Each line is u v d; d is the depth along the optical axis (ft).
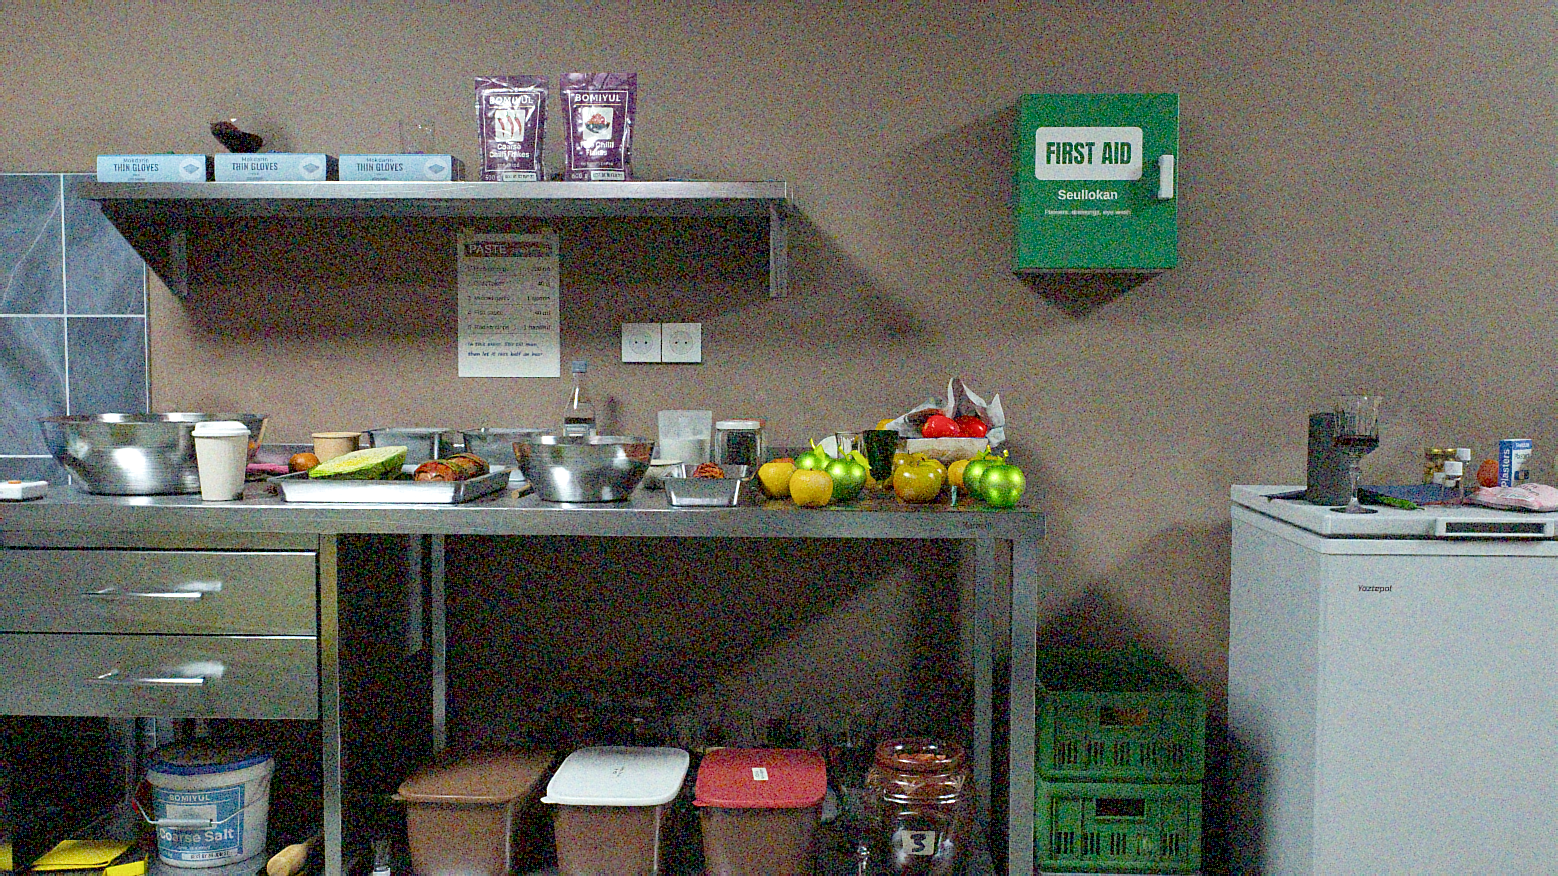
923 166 9.774
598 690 10.083
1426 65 9.602
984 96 9.730
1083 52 9.686
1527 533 7.706
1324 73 9.631
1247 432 9.795
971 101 9.735
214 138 9.956
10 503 7.756
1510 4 9.556
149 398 10.051
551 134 9.862
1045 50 9.695
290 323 10.013
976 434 9.256
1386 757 7.826
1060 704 8.462
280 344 10.025
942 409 9.034
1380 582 7.770
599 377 9.950
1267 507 8.773
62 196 9.993
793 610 9.994
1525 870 7.833
